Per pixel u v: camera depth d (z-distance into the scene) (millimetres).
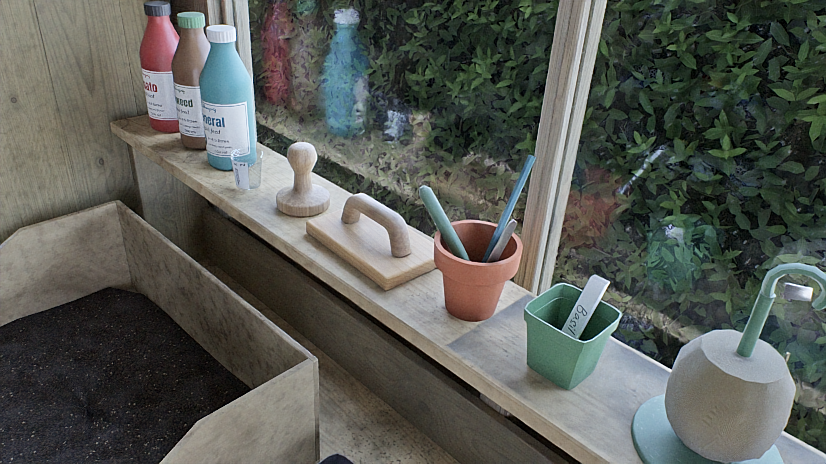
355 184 1788
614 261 1289
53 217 1117
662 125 1135
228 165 941
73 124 1080
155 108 1040
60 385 949
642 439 532
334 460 806
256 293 1204
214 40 868
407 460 903
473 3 1334
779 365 476
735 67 1016
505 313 683
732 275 1104
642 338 1295
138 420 898
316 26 1757
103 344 1027
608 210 1268
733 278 1109
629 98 1153
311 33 1707
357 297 706
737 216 1086
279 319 1160
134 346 1027
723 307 1157
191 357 1025
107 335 1046
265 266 1142
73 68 1046
